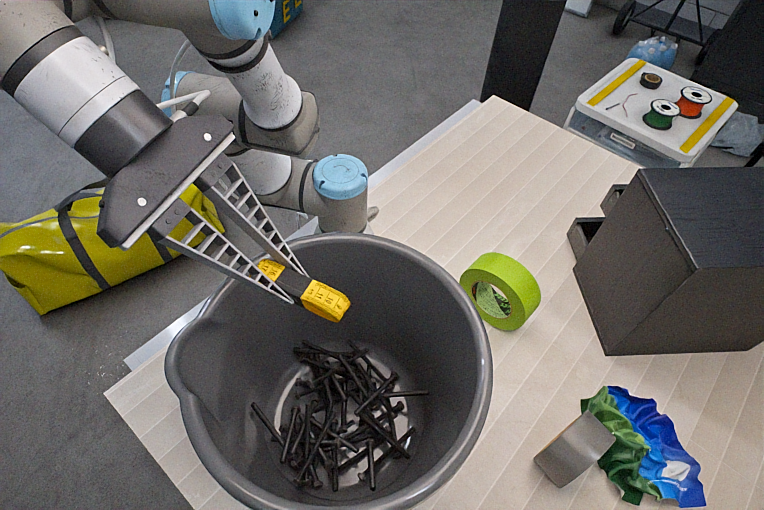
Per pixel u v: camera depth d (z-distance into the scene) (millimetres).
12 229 1614
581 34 3272
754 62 2380
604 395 690
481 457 667
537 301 726
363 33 3187
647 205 648
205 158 347
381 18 3324
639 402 714
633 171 1051
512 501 634
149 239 1783
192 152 339
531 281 712
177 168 329
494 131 1124
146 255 1822
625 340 719
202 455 430
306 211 757
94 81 286
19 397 1604
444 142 1093
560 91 2832
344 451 662
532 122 1150
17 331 1754
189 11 305
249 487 415
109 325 1780
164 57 2929
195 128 343
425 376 669
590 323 807
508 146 1091
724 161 2478
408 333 672
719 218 610
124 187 303
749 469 668
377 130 2548
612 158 1076
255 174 665
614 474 639
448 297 560
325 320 704
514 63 1596
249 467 490
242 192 384
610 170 1050
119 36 3067
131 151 301
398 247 585
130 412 691
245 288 566
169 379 472
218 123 357
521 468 659
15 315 1795
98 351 1715
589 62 3047
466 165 1046
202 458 429
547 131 1130
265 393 678
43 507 1405
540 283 855
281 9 3060
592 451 576
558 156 1074
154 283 1902
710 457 676
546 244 912
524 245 909
